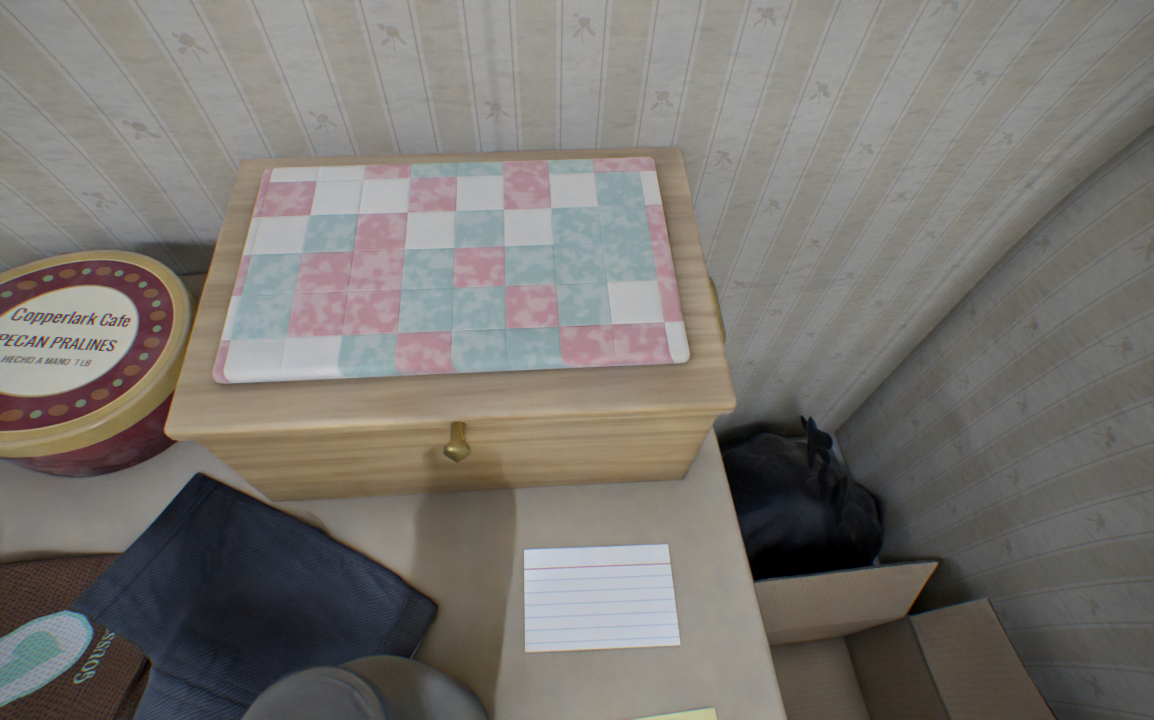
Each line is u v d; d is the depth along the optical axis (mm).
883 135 555
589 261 381
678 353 349
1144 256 597
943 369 858
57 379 428
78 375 429
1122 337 618
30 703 380
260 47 424
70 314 454
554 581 428
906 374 943
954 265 744
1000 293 746
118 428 424
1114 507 646
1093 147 603
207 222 554
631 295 368
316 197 403
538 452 402
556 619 416
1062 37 497
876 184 608
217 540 435
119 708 374
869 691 1006
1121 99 560
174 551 430
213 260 390
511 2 417
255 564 428
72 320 452
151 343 443
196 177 511
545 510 454
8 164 489
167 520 443
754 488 918
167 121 465
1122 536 645
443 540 442
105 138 473
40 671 389
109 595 413
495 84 469
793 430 1149
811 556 883
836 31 462
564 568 433
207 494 453
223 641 391
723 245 663
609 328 356
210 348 357
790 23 452
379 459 395
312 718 185
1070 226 654
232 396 342
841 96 513
